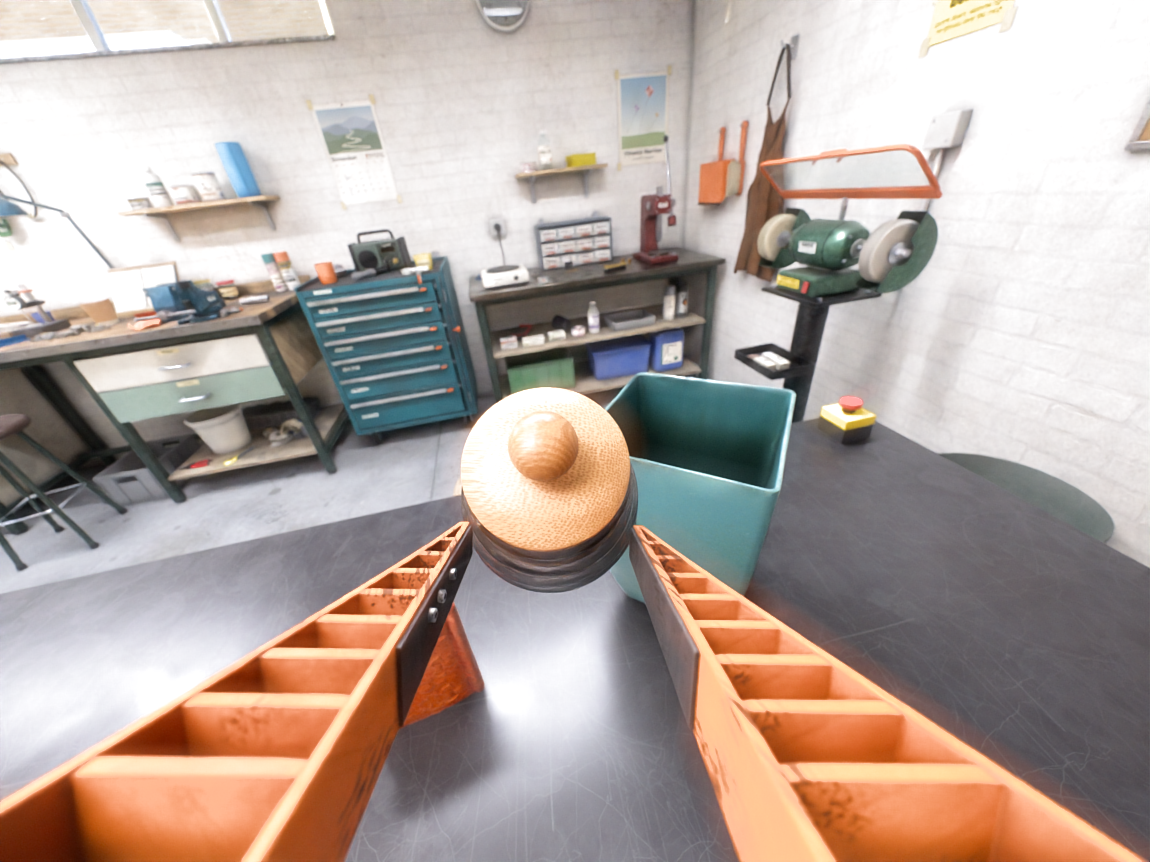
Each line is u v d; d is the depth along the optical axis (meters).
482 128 2.122
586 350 2.847
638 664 0.489
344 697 0.069
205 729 0.067
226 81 1.853
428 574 0.114
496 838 0.370
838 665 0.079
